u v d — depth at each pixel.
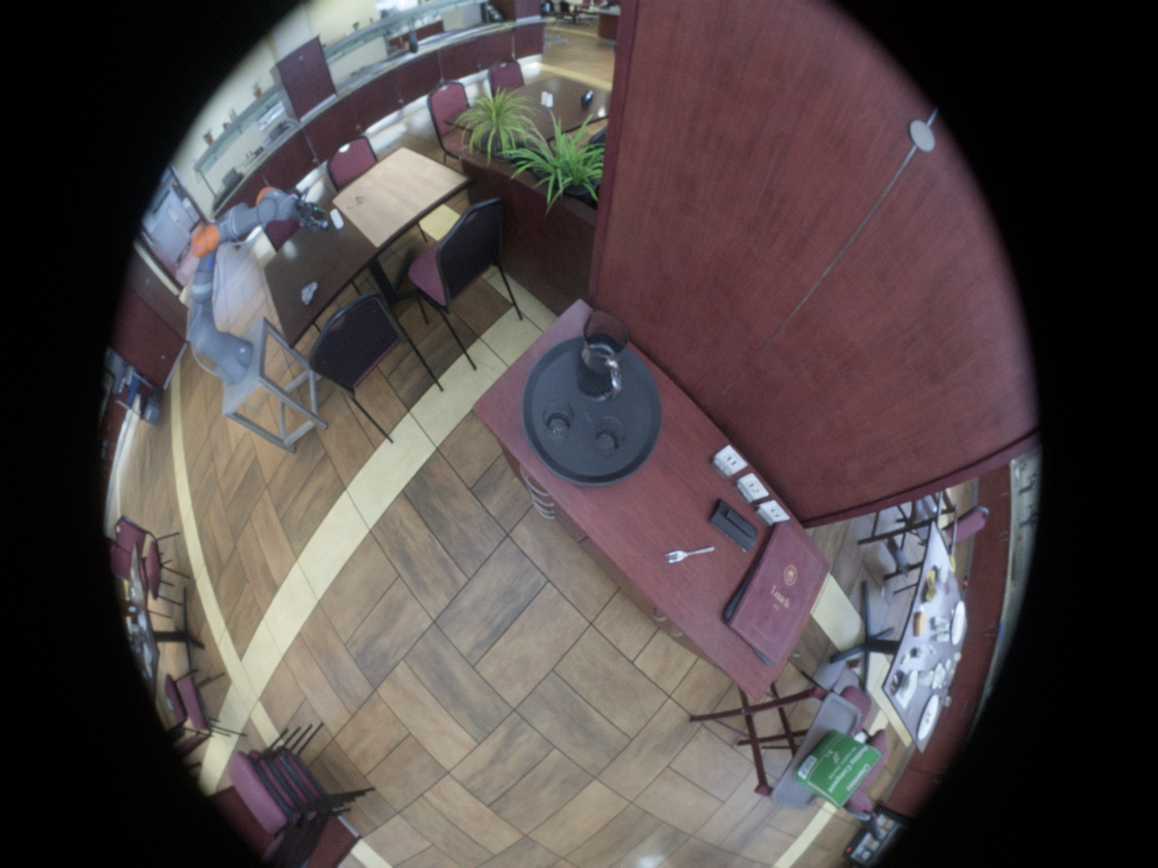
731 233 0.504
